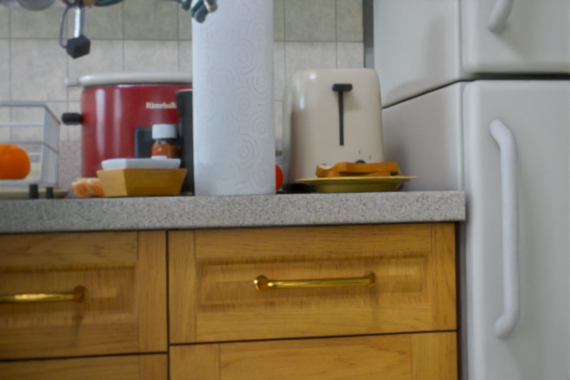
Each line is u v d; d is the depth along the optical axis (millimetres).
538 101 1503
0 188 1824
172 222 1395
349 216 1445
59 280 1401
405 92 1835
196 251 1434
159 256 1423
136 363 1413
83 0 1265
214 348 1435
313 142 1669
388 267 1494
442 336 1501
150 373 1416
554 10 1513
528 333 1490
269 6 1519
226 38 1478
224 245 1442
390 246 1490
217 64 1480
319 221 1436
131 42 2010
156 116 1684
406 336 1491
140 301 1416
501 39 1495
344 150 1674
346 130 1676
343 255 1477
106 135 1688
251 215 1417
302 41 2079
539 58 1506
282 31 2071
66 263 1398
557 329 1499
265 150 1499
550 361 1496
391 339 1486
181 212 1398
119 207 1382
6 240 1383
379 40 2021
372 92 1693
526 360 1488
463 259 1541
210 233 1438
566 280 1504
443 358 1501
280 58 2069
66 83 1725
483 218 1482
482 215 1482
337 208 1442
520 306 1437
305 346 1461
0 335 1378
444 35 1605
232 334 1440
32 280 1394
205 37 1489
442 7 1614
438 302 1502
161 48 2022
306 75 1683
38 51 1975
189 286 1430
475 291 1483
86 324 1401
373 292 1490
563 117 1511
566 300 1503
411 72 1795
